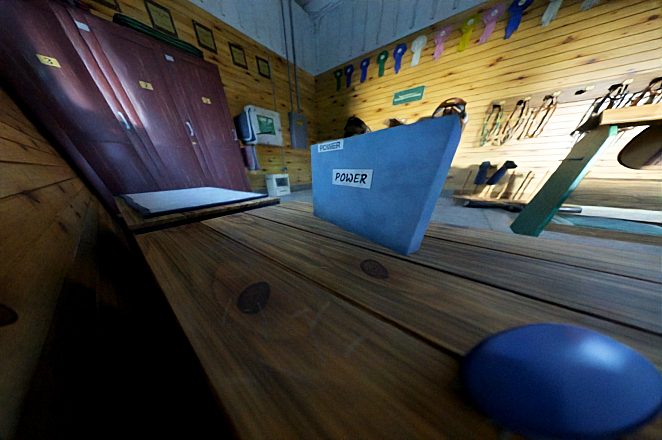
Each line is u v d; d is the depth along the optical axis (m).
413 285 0.197
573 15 1.492
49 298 0.221
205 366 0.120
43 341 0.175
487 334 0.139
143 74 1.312
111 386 0.214
